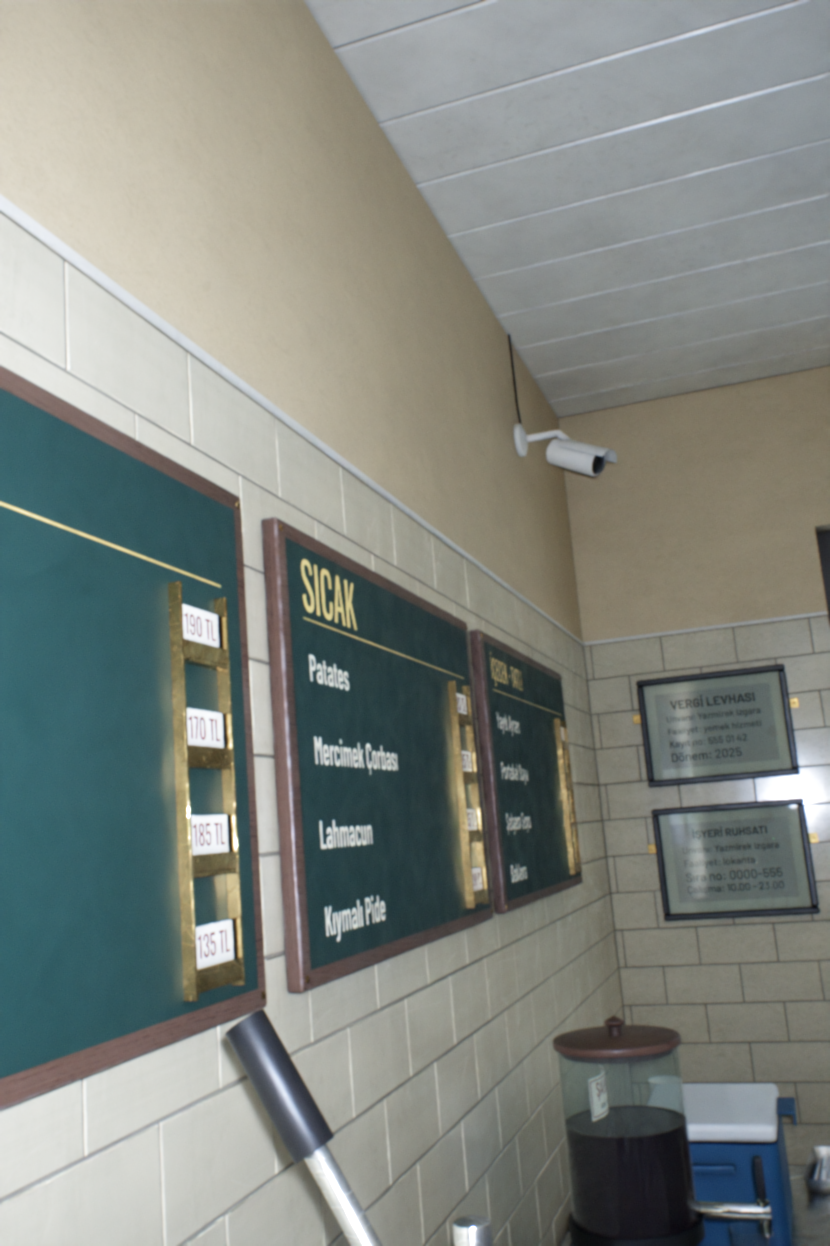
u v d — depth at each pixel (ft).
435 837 5.178
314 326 4.773
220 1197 3.113
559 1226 6.685
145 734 2.936
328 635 4.253
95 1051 2.557
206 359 3.718
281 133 4.708
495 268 7.890
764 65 5.950
